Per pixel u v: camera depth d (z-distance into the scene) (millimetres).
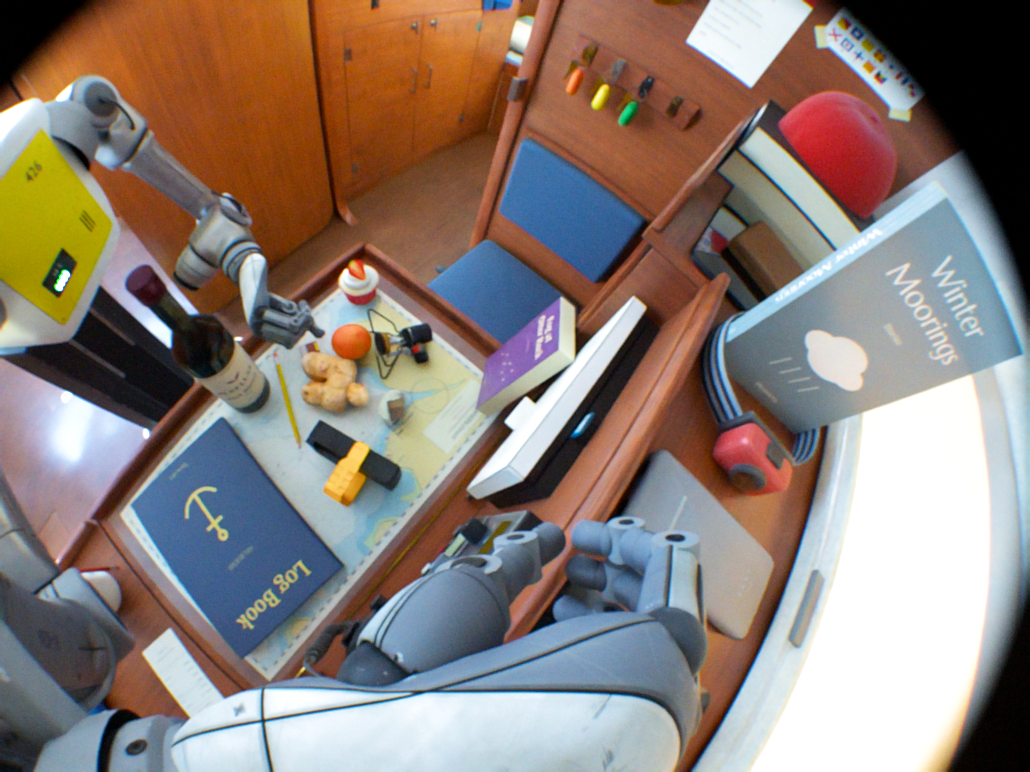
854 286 129
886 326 130
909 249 91
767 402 245
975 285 72
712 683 190
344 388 513
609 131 610
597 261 890
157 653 406
